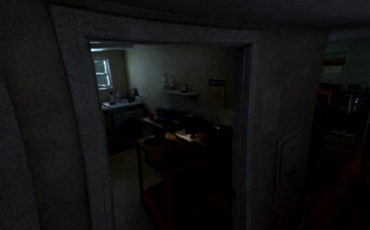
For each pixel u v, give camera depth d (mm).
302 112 1949
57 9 553
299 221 2382
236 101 1343
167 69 3704
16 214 585
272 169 1726
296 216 2296
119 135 4360
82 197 693
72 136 636
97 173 696
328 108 6013
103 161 703
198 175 2686
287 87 1638
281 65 1498
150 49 3983
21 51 536
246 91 1272
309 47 1749
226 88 2775
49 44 565
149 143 2512
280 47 1433
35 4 540
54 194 639
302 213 2419
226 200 2259
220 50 2728
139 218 2612
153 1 623
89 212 720
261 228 1740
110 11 647
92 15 603
